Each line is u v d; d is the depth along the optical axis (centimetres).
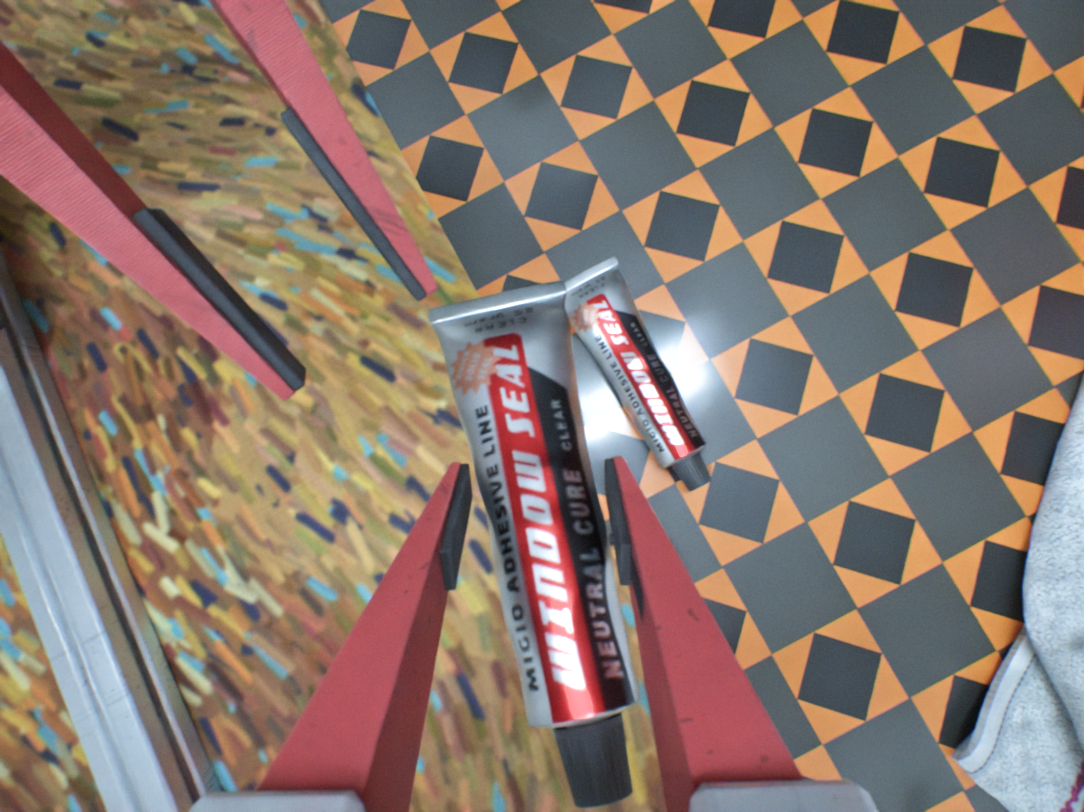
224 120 32.2
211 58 32.8
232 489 29.7
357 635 8.6
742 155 29.5
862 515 27.0
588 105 30.5
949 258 28.0
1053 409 26.9
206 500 29.8
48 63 33.6
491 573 28.2
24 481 27.5
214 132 32.2
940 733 25.7
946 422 27.2
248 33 7.5
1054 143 28.3
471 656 27.8
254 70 32.4
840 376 27.8
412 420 29.4
